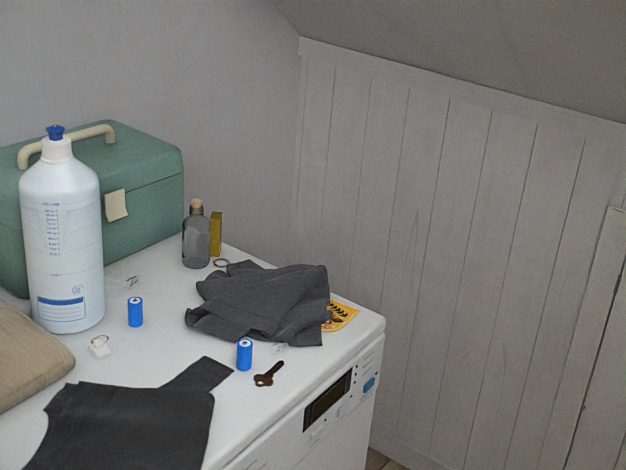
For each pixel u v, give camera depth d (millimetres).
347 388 976
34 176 842
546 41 1186
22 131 1167
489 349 1676
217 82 1505
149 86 1357
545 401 1635
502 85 1434
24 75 1139
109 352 891
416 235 1690
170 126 1434
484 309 1649
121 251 1074
